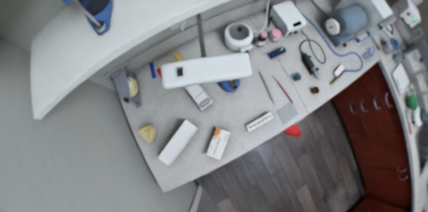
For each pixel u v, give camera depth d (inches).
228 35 28.62
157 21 10.20
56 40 10.22
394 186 37.67
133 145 31.35
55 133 13.32
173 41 28.97
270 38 31.15
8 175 5.39
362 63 31.29
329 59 31.54
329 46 31.70
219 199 60.85
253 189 61.40
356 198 59.57
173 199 34.72
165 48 29.70
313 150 63.39
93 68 10.08
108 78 27.59
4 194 4.17
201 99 29.42
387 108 36.10
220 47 31.64
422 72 25.46
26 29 9.17
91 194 14.48
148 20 10.22
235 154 28.94
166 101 30.20
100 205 14.80
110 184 18.80
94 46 10.01
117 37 10.07
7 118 7.09
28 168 7.92
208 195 61.08
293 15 29.25
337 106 61.43
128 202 20.15
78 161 15.21
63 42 10.16
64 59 9.92
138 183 25.67
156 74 30.91
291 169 62.40
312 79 30.86
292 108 29.98
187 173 28.45
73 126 16.97
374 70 36.46
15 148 7.19
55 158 11.88
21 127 8.66
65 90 9.81
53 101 9.69
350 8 24.24
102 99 27.39
